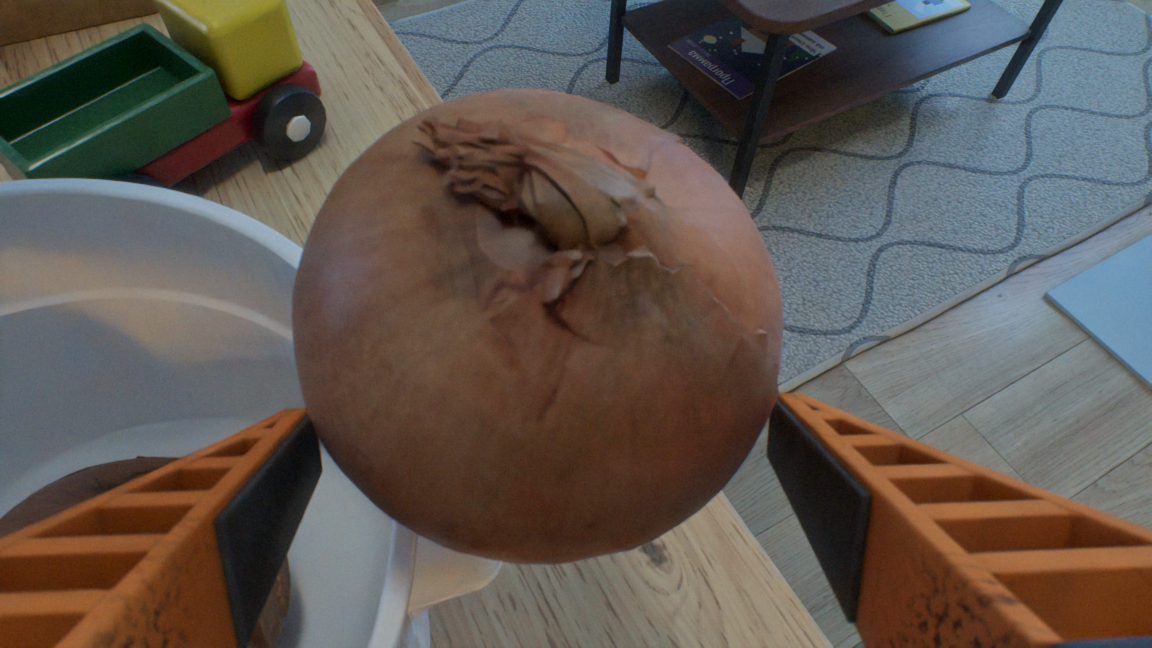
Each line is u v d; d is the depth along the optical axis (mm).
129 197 180
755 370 102
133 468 189
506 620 230
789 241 1459
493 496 93
